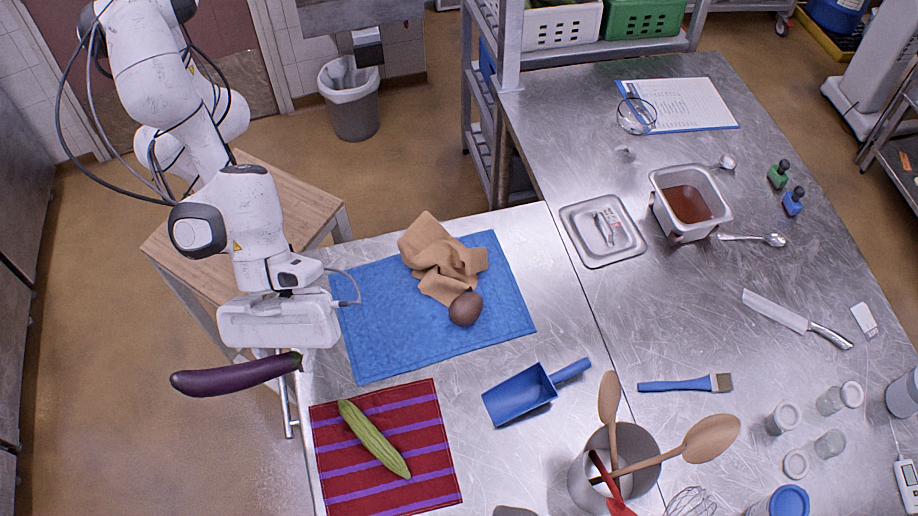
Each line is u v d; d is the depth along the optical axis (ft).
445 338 3.712
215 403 6.537
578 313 3.801
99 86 7.554
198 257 2.683
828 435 3.395
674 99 5.131
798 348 3.767
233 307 2.803
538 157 4.758
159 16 2.496
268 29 7.703
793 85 9.528
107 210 8.180
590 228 4.348
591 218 4.398
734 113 5.070
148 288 7.407
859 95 8.343
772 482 3.263
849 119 8.746
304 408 3.485
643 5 5.336
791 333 3.834
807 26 10.526
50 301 7.311
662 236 4.316
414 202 8.070
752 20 10.673
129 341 6.975
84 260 7.684
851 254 4.191
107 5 2.506
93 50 2.606
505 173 6.199
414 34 8.489
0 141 6.478
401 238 4.002
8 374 5.876
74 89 7.423
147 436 6.290
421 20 8.298
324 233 4.697
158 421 6.398
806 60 10.001
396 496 3.189
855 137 8.825
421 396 3.518
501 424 3.415
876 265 7.353
